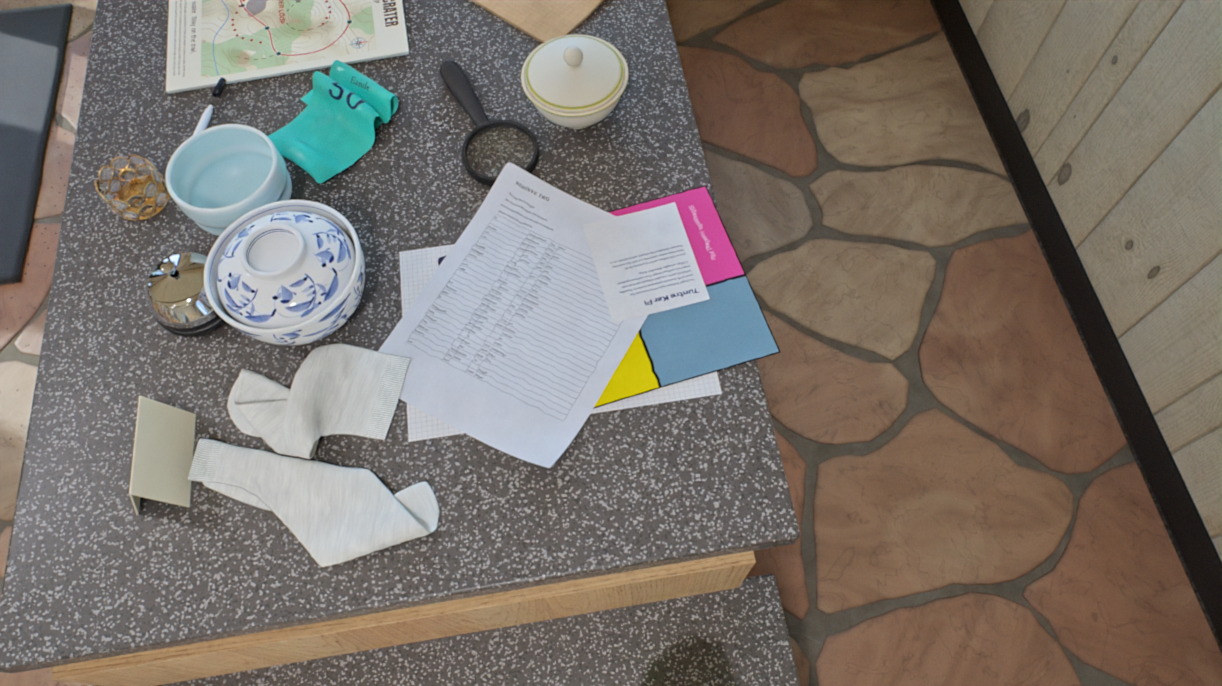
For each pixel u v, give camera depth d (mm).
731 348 812
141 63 983
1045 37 1819
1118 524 1654
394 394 792
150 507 749
